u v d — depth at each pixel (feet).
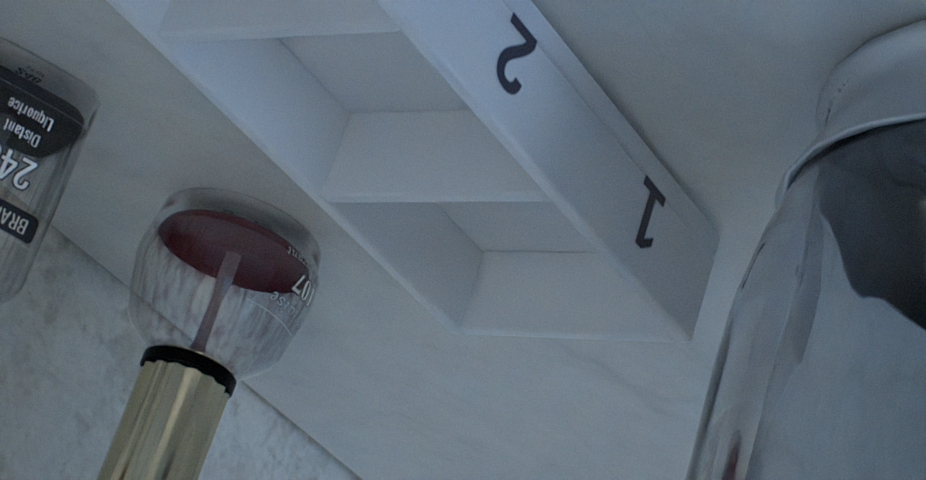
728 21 1.122
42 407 1.641
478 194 1.197
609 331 1.309
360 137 1.263
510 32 1.127
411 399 1.731
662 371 1.538
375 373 1.704
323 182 1.258
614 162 1.213
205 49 1.175
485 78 1.109
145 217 1.565
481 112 1.113
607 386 1.591
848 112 1.076
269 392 1.812
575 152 1.180
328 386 1.759
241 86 1.199
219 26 1.120
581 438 1.697
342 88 1.257
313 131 1.250
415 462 1.859
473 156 1.212
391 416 1.778
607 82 1.211
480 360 1.618
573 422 1.673
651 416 1.616
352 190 1.244
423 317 1.578
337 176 1.256
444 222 1.357
